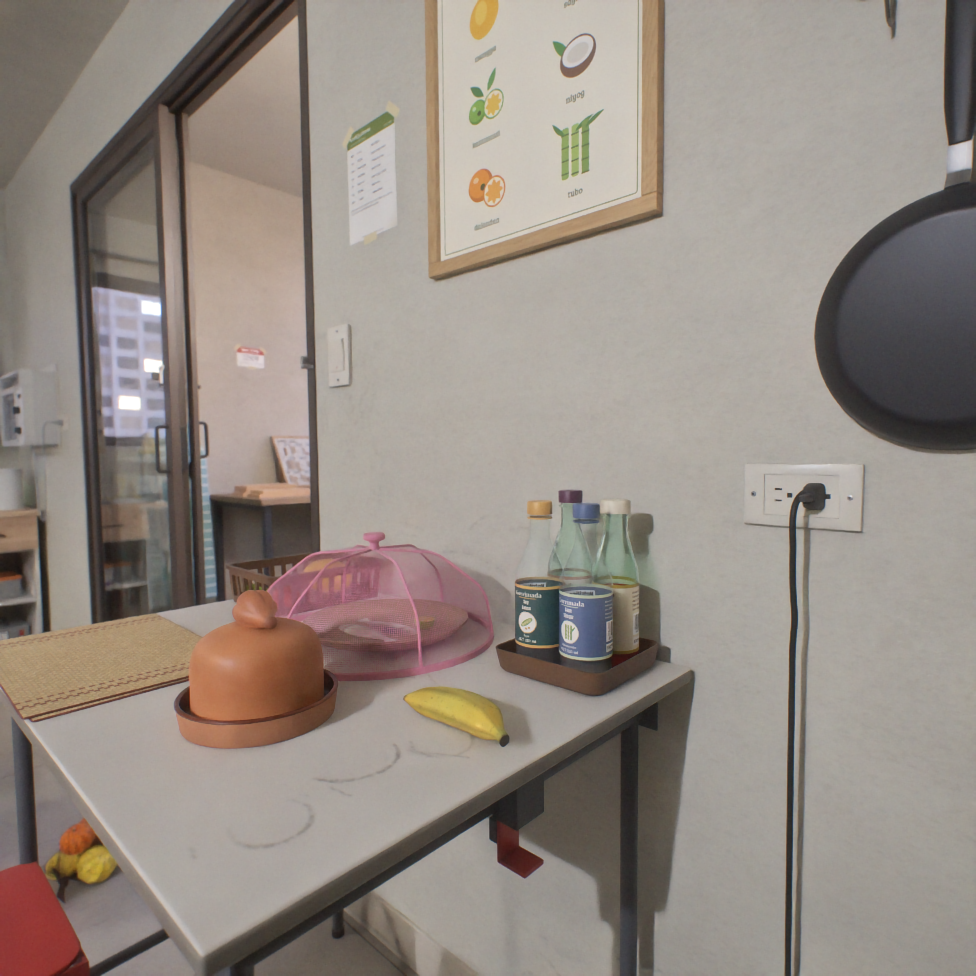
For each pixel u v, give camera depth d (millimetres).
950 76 553
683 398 770
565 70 855
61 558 2925
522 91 908
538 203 898
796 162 669
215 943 343
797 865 705
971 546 583
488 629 878
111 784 509
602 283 841
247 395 3314
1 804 1782
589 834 903
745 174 706
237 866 406
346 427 1272
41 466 3106
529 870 562
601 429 854
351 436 1261
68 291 2616
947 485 593
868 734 650
